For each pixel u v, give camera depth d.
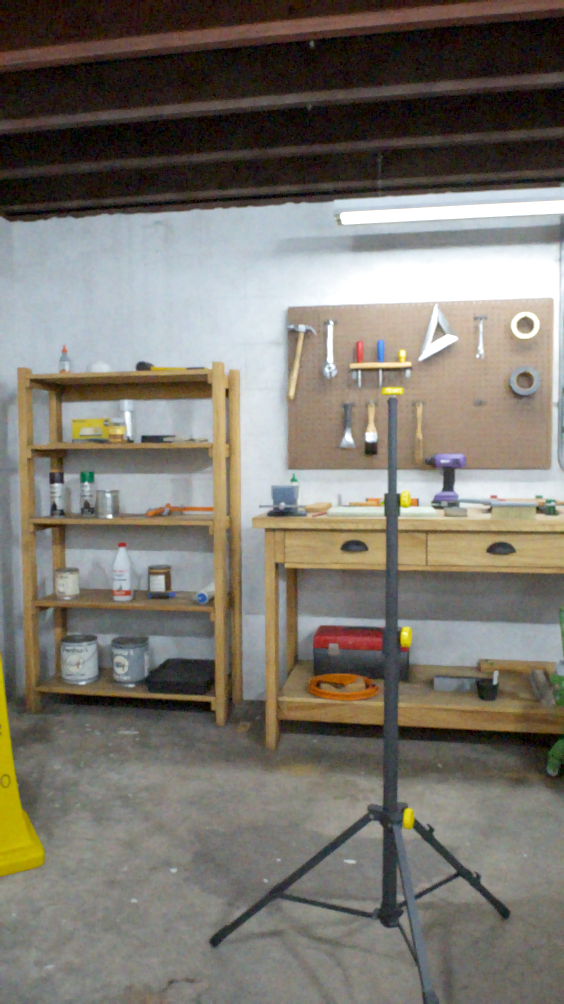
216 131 2.895
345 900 1.918
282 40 2.067
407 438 3.287
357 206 2.845
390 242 3.272
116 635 3.607
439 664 3.351
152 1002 1.559
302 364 3.346
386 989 1.591
